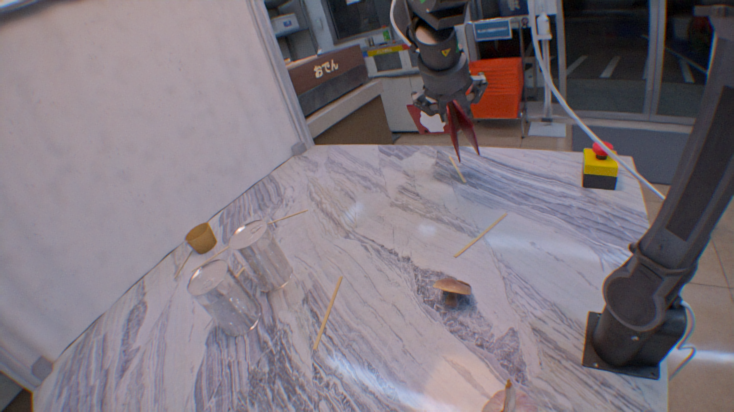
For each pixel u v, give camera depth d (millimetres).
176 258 686
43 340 423
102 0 465
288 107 999
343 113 1350
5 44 314
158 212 683
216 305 393
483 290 402
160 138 669
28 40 352
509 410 225
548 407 247
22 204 395
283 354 391
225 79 799
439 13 329
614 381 240
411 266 480
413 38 399
